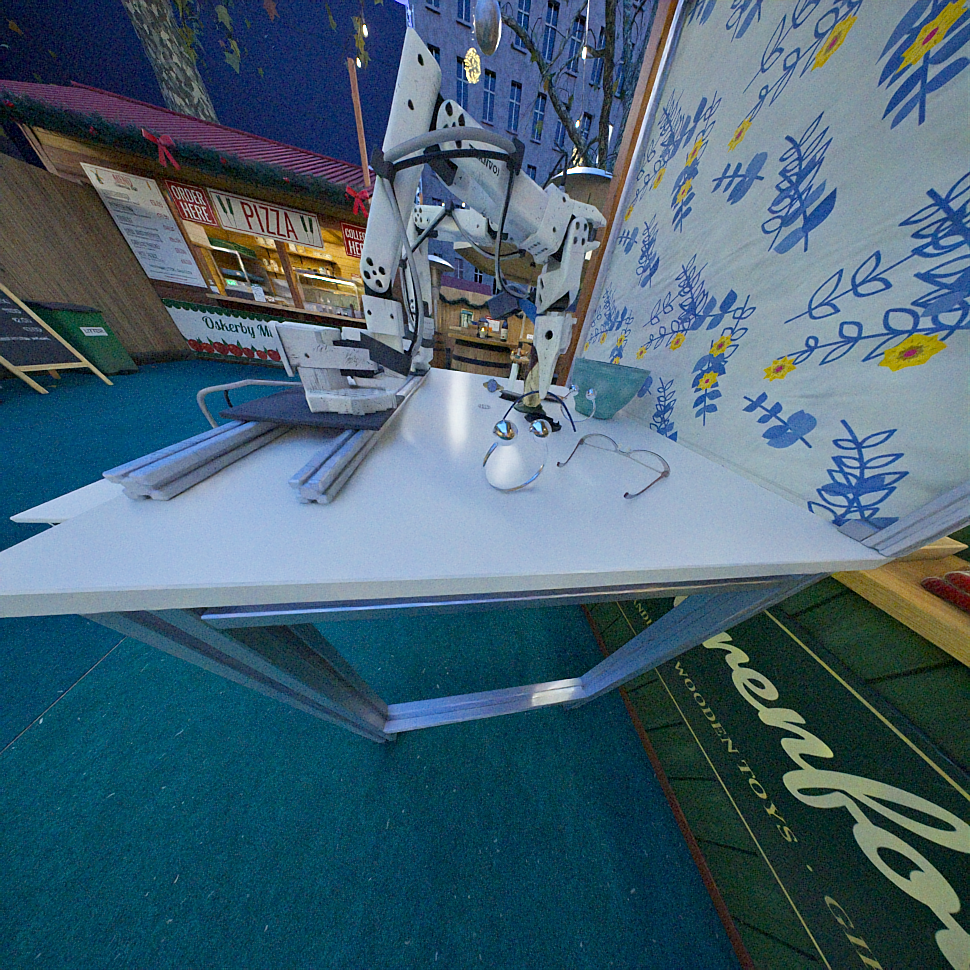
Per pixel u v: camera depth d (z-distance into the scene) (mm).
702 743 533
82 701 610
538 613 1013
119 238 2809
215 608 139
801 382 276
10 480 1172
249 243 4507
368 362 241
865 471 230
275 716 643
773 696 416
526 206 198
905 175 211
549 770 637
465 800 575
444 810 558
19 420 1614
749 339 327
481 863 507
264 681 216
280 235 3023
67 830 466
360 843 505
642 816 594
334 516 148
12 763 518
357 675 363
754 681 444
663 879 523
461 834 534
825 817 354
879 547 214
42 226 2280
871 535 217
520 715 724
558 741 688
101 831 471
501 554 143
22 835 455
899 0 214
